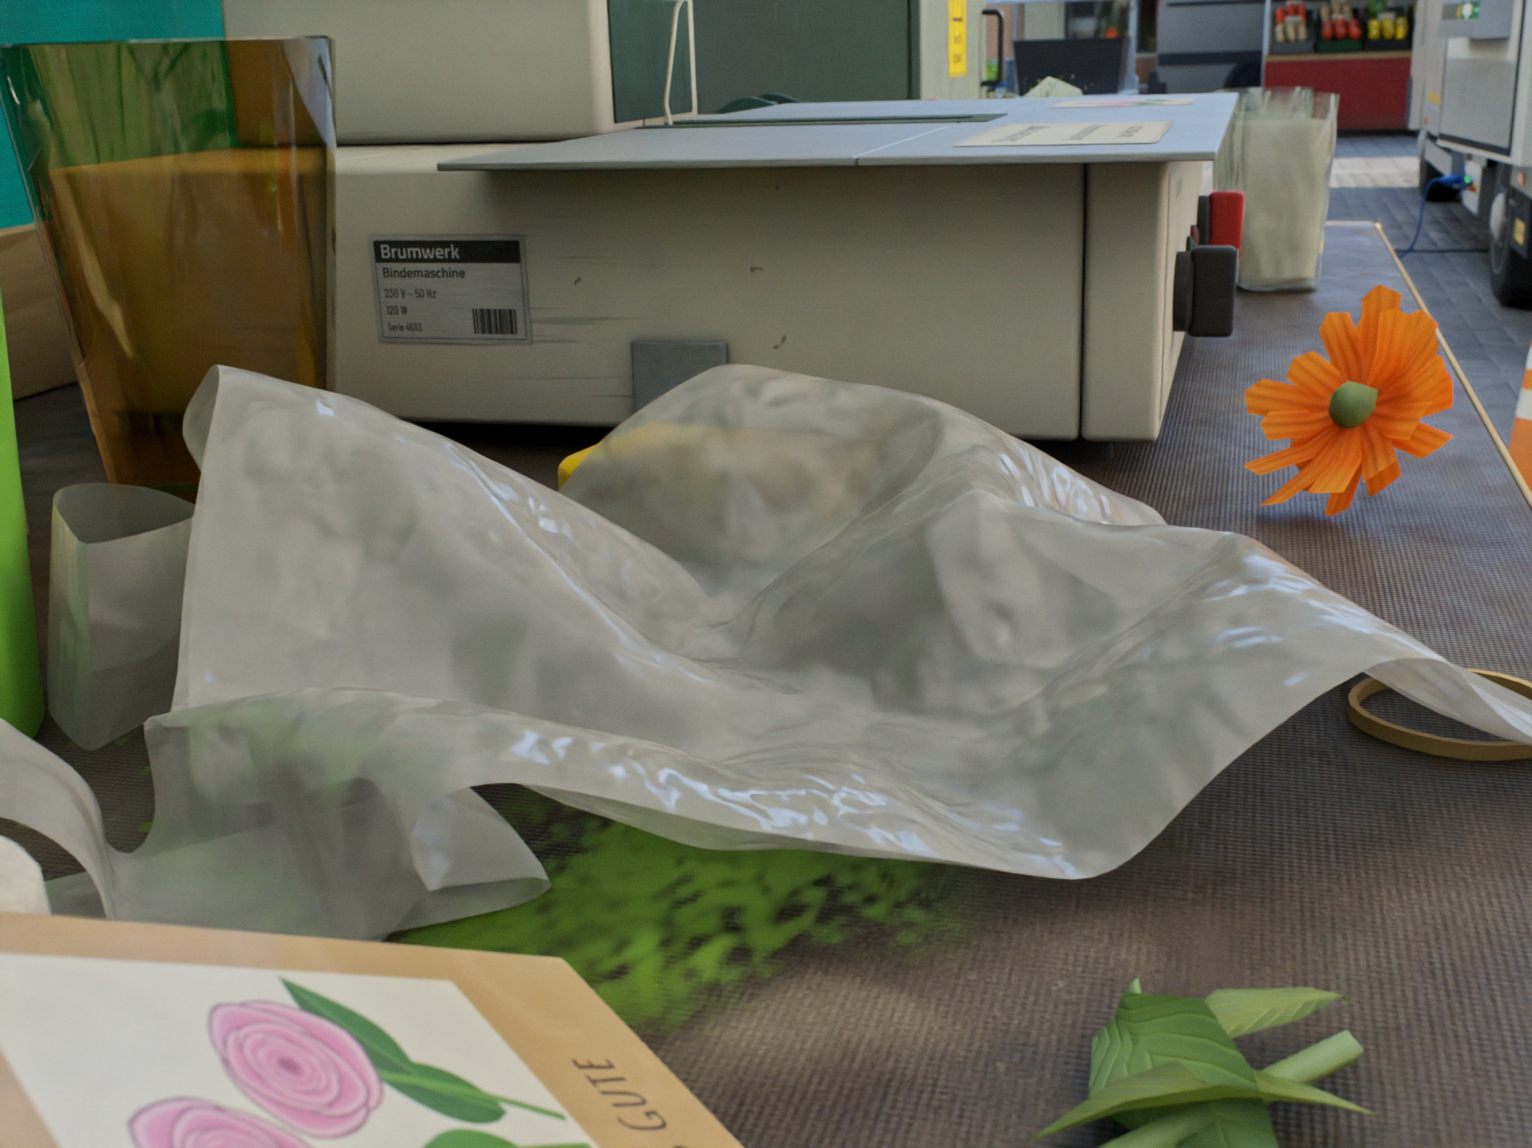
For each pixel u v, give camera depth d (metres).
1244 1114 0.255
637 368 0.687
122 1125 0.165
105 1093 0.168
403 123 0.830
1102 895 0.336
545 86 0.806
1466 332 5.952
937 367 0.658
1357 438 0.584
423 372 0.718
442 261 0.699
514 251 0.690
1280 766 0.392
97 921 0.197
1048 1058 0.283
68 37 1.264
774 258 0.662
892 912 0.332
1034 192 0.629
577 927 0.331
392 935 0.330
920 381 0.662
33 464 0.729
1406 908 0.327
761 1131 0.267
